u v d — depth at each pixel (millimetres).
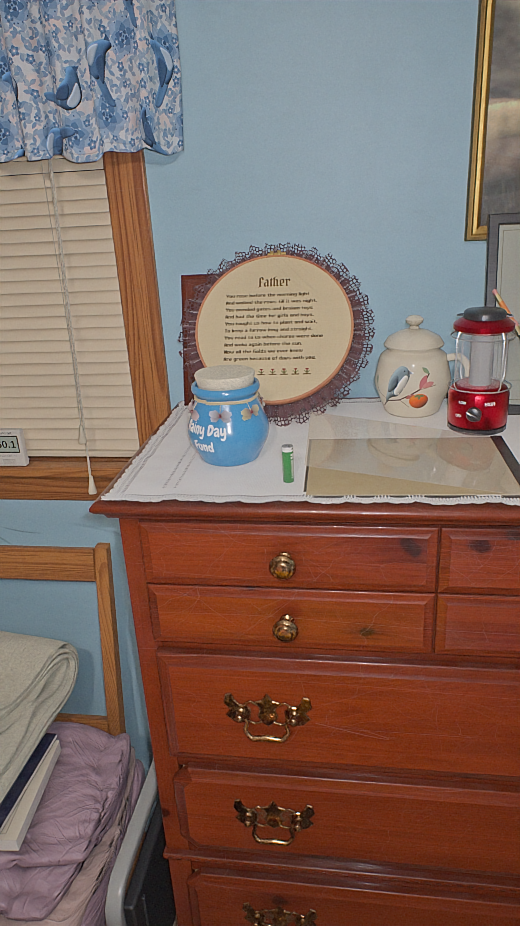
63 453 1368
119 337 1263
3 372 1326
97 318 1262
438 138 1047
